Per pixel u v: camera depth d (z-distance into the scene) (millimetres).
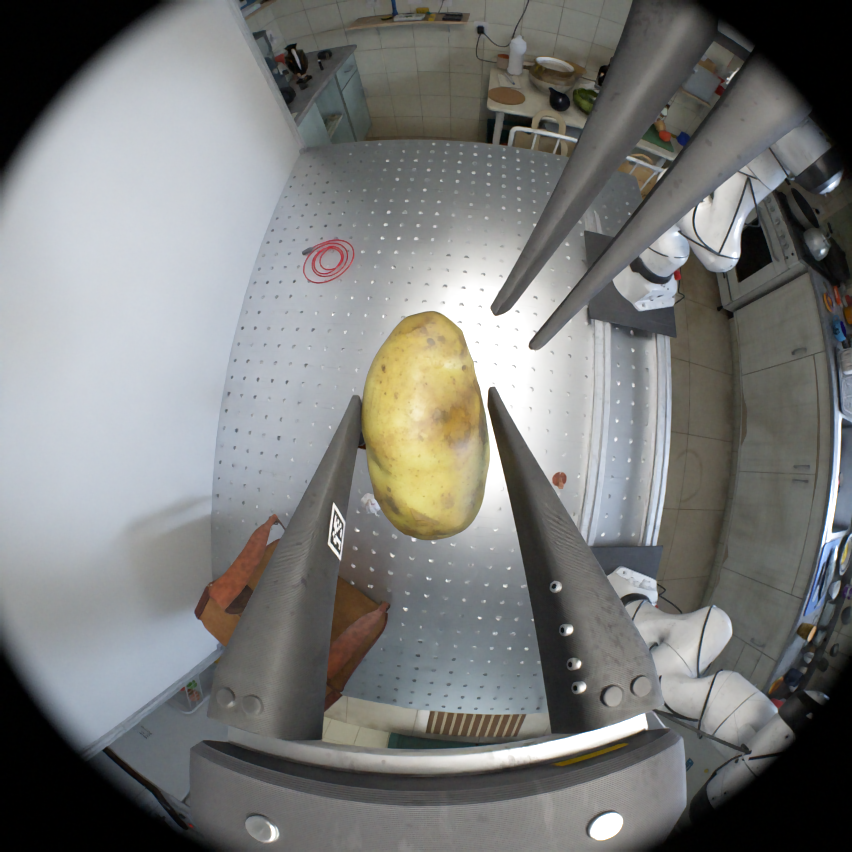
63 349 323
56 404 320
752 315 1308
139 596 499
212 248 692
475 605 765
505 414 120
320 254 892
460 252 864
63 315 309
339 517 96
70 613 282
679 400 1589
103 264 373
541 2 639
